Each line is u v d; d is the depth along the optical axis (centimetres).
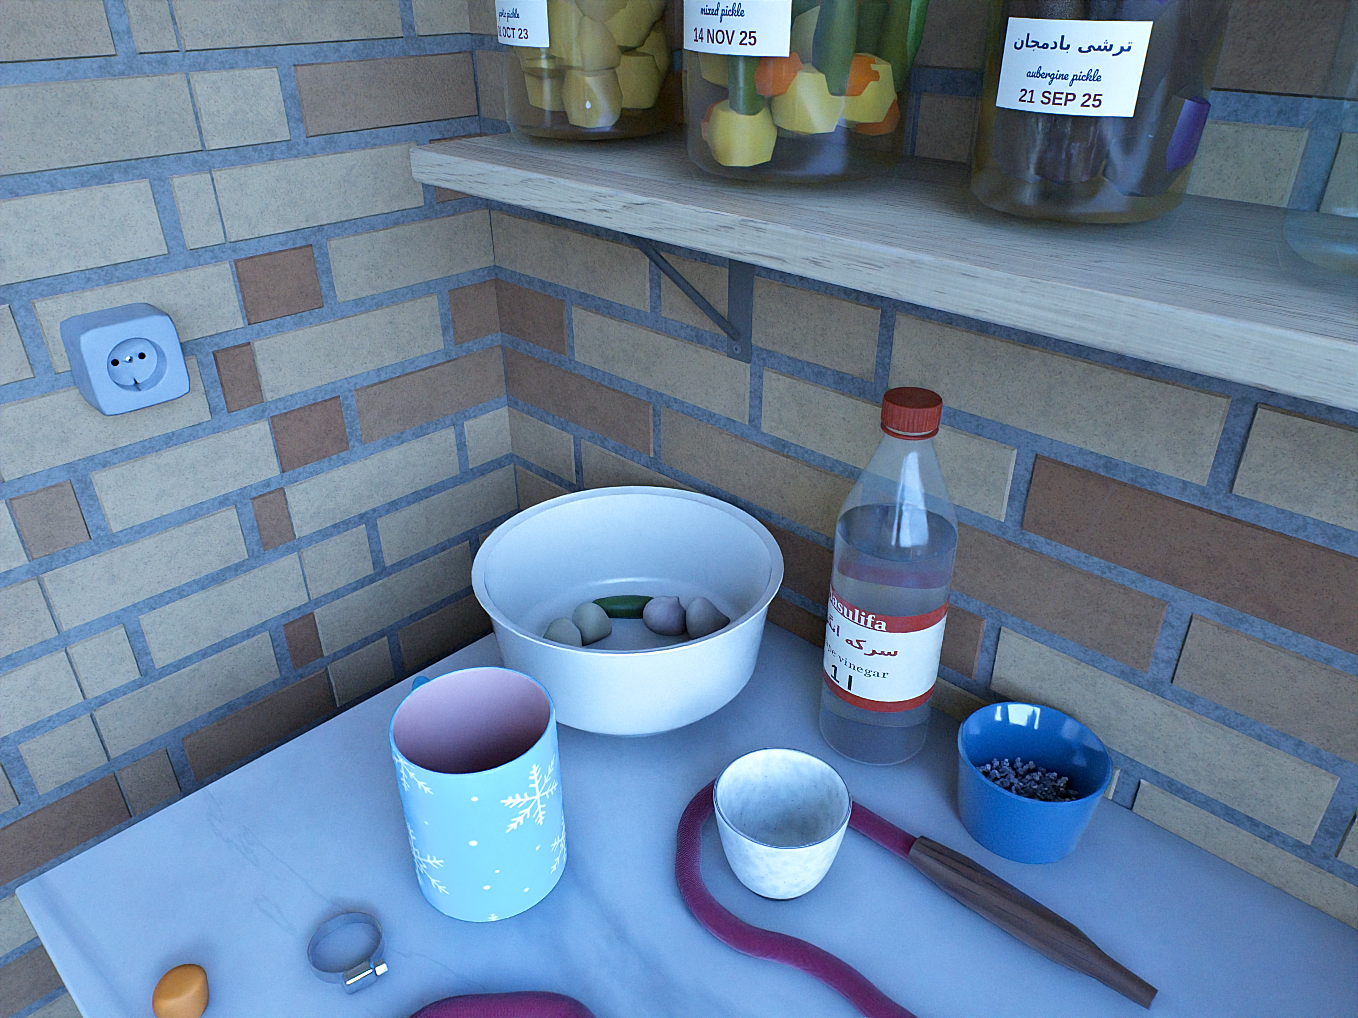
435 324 92.9
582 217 54.1
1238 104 47.8
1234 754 60.0
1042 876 62.0
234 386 80.8
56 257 68.4
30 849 81.9
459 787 53.5
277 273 80.2
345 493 92.2
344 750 72.0
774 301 72.5
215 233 75.6
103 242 70.3
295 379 84.5
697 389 81.5
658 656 65.5
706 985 55.5
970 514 67.5
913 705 67.6
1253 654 57.0
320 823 65.9
